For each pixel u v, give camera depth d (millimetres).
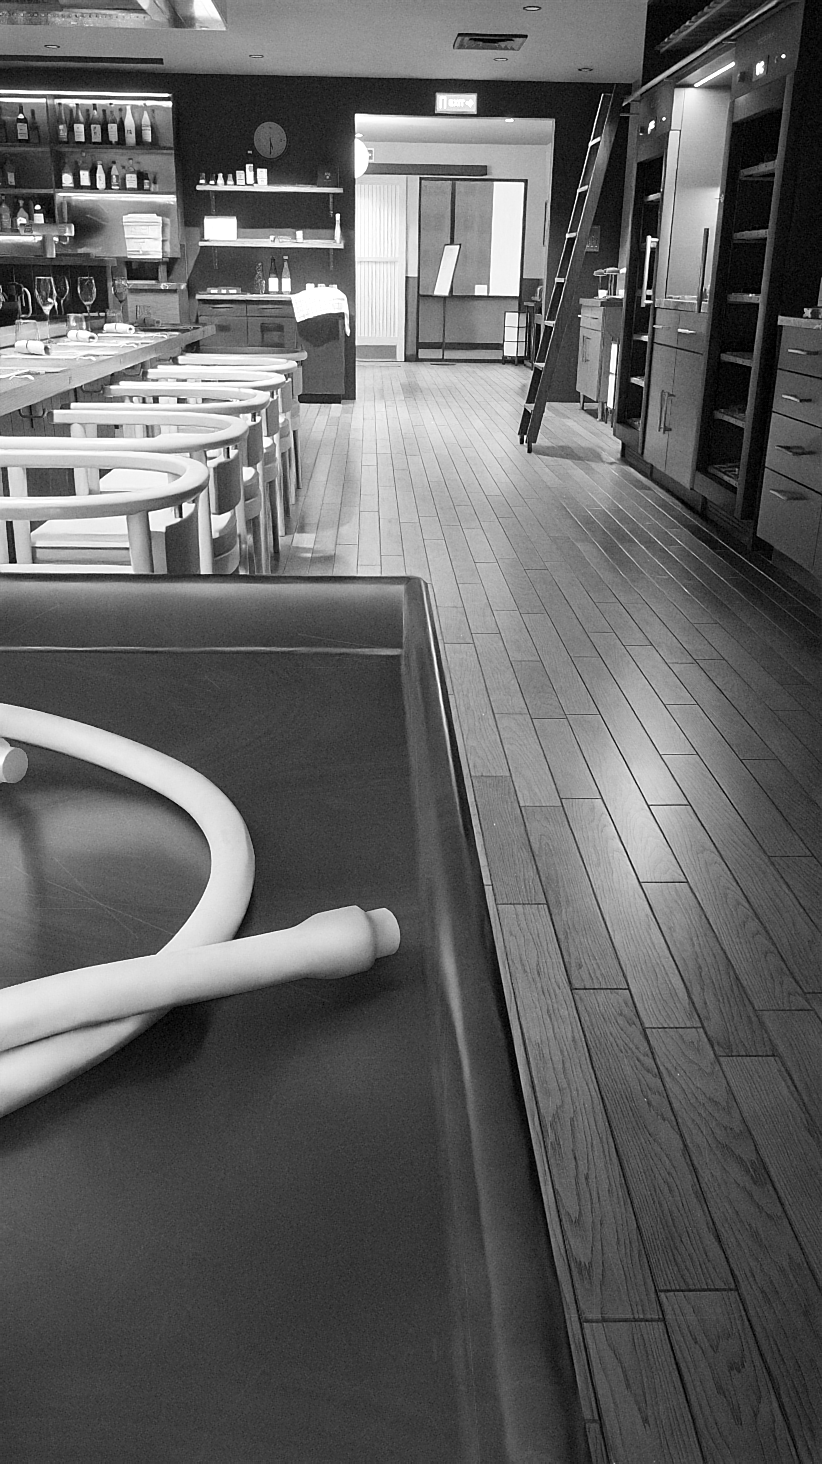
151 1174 254
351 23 7131
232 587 592
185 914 358
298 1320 220
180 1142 264
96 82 9030
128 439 2496
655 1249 1294
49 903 362
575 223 6989
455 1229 238
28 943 341
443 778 359
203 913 331
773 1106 1521
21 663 582
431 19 6982
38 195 9121
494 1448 168
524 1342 169
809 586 4059
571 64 8381
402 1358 212
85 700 534
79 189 9280
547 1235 192
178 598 593
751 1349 1175
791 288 4278
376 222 13760
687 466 5394
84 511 1841
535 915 1967
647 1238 1309
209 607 596
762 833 2273
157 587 591
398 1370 210
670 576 4225
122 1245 236
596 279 9677
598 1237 1309
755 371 4418
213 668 580
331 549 4552
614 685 3084
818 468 3802
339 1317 220
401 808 431
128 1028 290
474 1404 199
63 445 2481
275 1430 199
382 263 13948
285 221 9438
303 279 9605
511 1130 211
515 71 8705
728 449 5241
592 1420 1100
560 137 9274
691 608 3817
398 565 4318
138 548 1913
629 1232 1316
